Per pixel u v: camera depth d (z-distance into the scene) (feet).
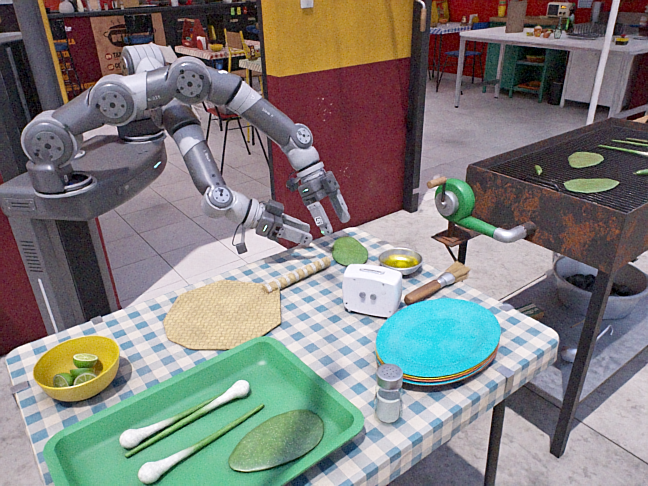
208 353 3.138
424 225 10.440
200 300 3.608
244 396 2.797
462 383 2.857
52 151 3.517
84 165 4.199
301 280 3.849
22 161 4.127
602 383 5.437
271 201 3.915
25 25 3.842
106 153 4.468
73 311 4.814
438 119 17.635
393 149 10.315
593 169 5.278
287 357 2.887
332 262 4.073
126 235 10.393
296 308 3.532
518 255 9.267
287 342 3.211
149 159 4.419
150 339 3.273
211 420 2.653
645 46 14.140
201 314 3.462
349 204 10.146
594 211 4.310
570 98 18.288
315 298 3.633
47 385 2.830
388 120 9.940
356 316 3.433
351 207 10.210
